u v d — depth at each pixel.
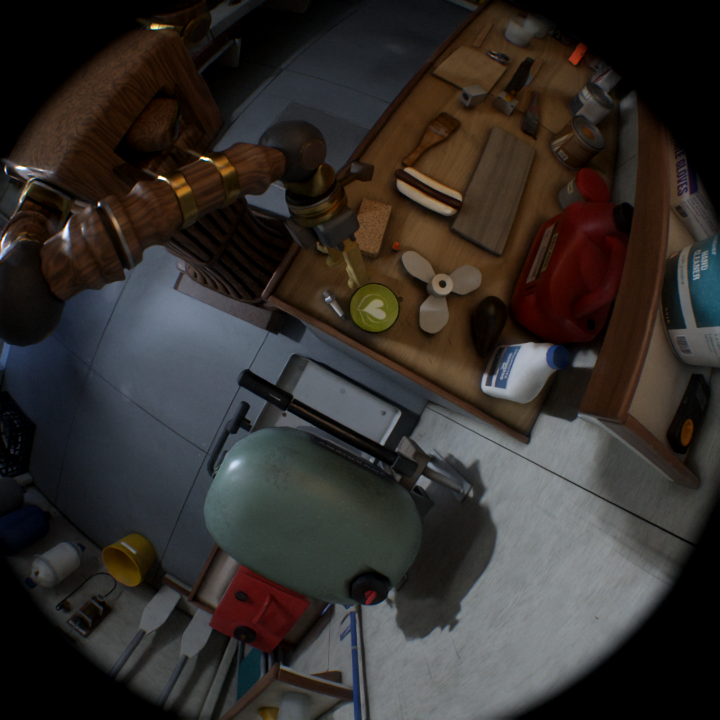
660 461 0.234
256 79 1.630
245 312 1.486
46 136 0.301
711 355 0.201
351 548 0.539
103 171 0.398
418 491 0.861
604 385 0.254
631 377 0.221
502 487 0.684
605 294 0.447
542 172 0.700
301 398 1.580
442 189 0.658
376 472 0.629
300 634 1.190
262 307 1.487
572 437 0.544
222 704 0.983
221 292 1.397
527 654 0.313
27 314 0.193
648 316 0.222
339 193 0.379
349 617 0.957
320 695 0.594
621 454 0.399
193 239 0.881
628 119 0.645
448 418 1.285
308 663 0.944
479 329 0.654
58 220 0.408
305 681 0.577
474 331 0.695
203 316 1.616
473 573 0.584
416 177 0.659
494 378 0.629
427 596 0.672
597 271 0.524
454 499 0.862
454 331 0.694
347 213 0.388
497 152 0.681
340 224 0.390
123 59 0.307
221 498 0.541
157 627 1.210
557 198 0.700
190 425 1.611
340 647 0.847
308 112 1.630
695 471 0.240
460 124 0.699
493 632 0.413
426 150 0.697
